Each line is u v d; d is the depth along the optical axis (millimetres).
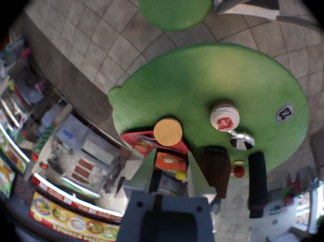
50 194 1152
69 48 836
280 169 1769
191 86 211
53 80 1443
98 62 995
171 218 61
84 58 963
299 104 123
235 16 388
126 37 731
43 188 1070
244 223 672
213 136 319
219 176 282
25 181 706
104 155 2584
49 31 534
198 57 160
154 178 4012
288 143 222
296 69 392
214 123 212
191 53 157
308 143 801
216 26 509
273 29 303
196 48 148
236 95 191
